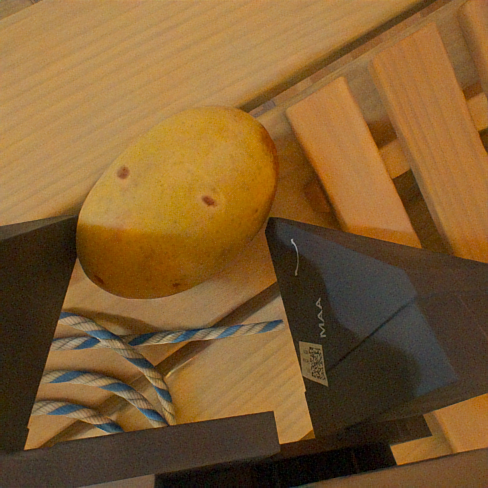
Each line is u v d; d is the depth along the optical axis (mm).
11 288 75
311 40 168
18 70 139
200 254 113
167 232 105
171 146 107
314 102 138
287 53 166
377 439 59
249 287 172
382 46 179
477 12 128
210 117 114
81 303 153
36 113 142
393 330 59
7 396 73
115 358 159
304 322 101
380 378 63
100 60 146
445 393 55
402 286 56
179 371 169
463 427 174
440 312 53
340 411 79
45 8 140
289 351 181
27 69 140
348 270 75
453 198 145
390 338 60
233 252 123
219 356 171
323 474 70
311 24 168
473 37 133
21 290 79
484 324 53
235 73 161
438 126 138
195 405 171
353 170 144
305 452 56
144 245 105
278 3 163
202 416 172
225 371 173
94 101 147
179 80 155
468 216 147
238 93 162
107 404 181
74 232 119
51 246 98
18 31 138
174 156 105
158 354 164
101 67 147
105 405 181
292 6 164
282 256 123
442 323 52
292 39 166
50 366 152
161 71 153
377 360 64
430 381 51
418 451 208
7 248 73
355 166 144
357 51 612
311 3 167
